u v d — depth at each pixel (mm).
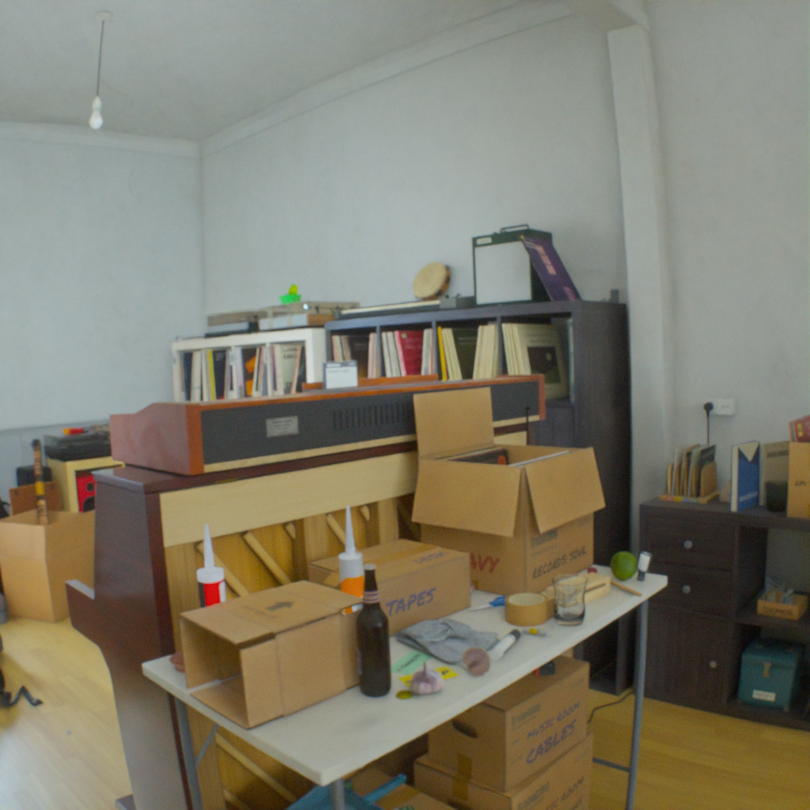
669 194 2848
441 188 3693
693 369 2850
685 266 2834
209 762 1560
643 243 2843
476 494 1794
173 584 1506
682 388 2890
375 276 4074
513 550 1754
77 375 4658
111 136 4691
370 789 1657
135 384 4978
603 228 3080
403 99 3824
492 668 1359
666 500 2658
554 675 1770
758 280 2623
